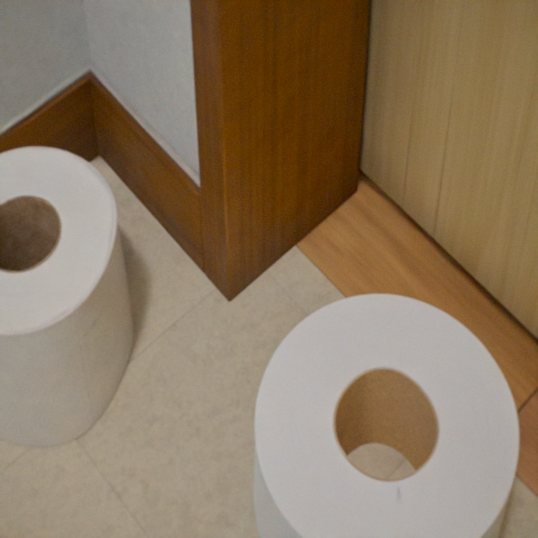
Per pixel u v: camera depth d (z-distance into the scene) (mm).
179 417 637
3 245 622
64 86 702
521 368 655
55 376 587
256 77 589
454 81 612
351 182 722
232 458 622
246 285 687
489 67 582
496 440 556
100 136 737
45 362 576
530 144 582
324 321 599
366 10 636
